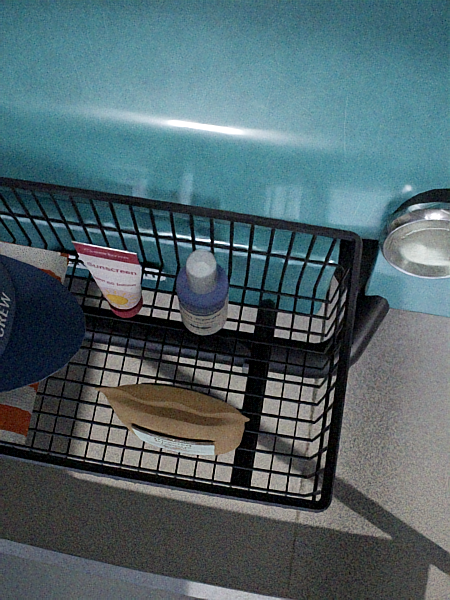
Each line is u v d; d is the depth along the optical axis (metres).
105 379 1.362
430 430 1.351
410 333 1.411
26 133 0.760
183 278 0.671
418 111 0.738
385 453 1.335
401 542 1.283
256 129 0.740
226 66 0.736
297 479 1.315
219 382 1.368
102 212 0.863
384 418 1.355
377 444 1.340
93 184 0.788
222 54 0.736
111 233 0.864
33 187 0.648
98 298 0.782
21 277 0.706
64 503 1.286
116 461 1.314
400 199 0.771
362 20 0.731
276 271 0.883
